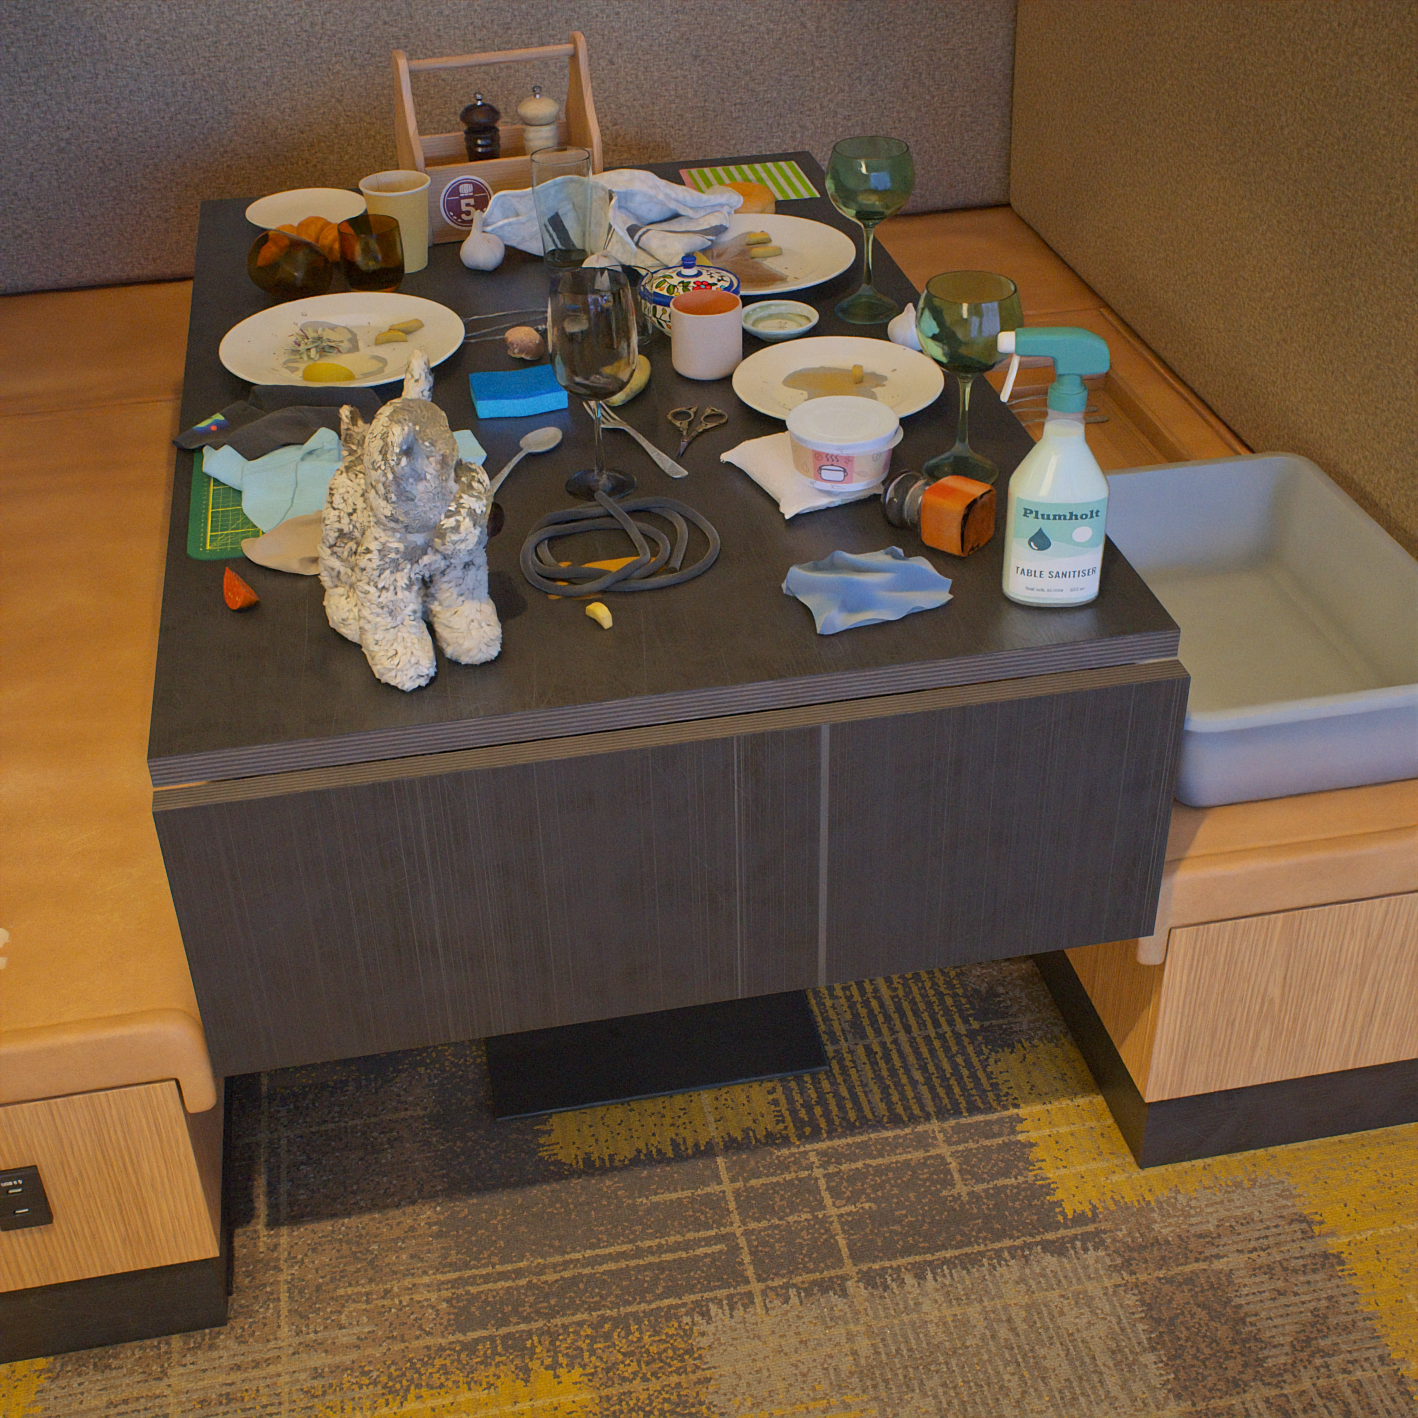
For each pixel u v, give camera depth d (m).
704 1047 2.254
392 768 1.543
